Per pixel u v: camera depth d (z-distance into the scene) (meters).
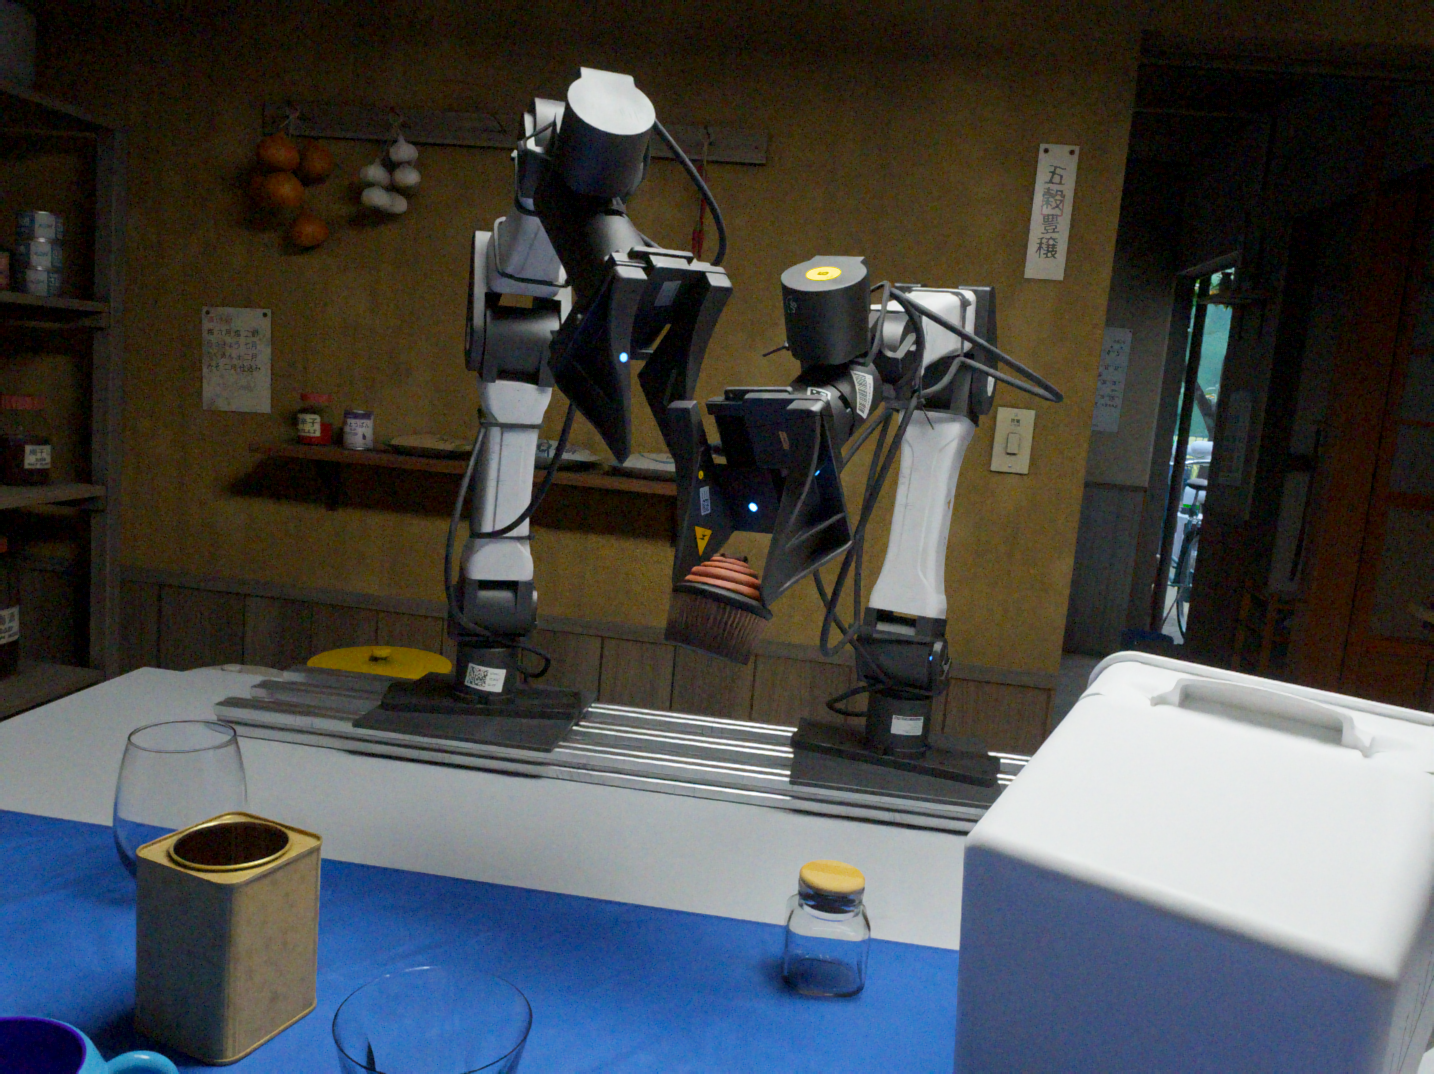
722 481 0.740
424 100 2.141
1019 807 0.551
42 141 2.254
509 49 2.107
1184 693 0.648
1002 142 2.011
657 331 0.775
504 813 0.963
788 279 0.733
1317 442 3.554
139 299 2.269
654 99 2.083
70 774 0.961
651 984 0.711
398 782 1.011
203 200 2.224
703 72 2.065
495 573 1.068
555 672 2.251
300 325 2.230
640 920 0.793
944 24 1.999
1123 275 5.611
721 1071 0.627
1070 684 5.185
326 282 2.211
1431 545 3.517
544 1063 0.620
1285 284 4.107
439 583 2.258
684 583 0.666
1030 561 2.096
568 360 0.727
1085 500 5.772
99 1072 0.492
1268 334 4.177
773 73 2.049
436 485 2.233
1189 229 5.383
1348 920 0.458
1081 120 1.988
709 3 2.048
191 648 2.356
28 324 2.308
